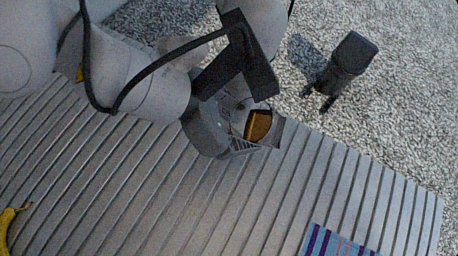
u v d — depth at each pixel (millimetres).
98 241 458
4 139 539
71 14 188
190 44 177
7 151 527
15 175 504
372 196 547
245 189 533
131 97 219
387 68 1834
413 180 1409
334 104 1618
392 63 1869
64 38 178
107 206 492
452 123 1653
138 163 543
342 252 485
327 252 484
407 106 1676
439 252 1203
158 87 232
